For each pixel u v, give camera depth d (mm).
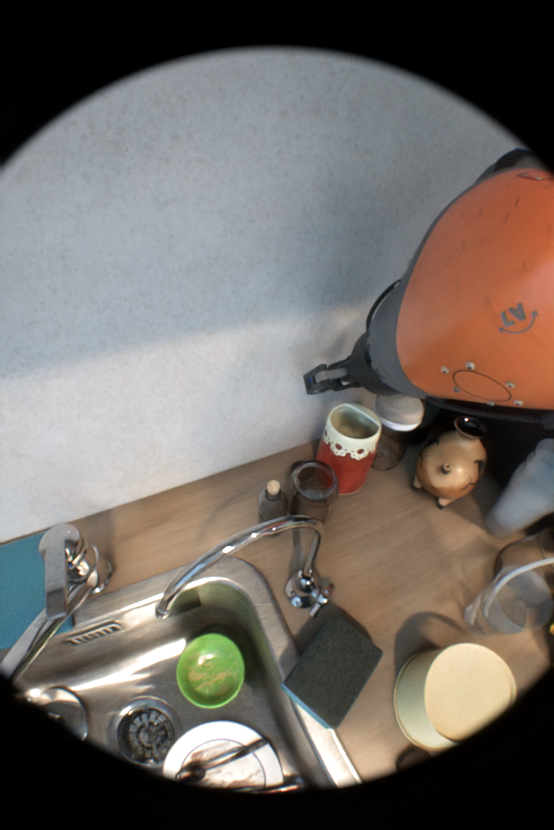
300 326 392
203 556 202
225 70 196
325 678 292
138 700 410
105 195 226
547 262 104
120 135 203
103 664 428
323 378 351
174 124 212
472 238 134
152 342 326
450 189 343
